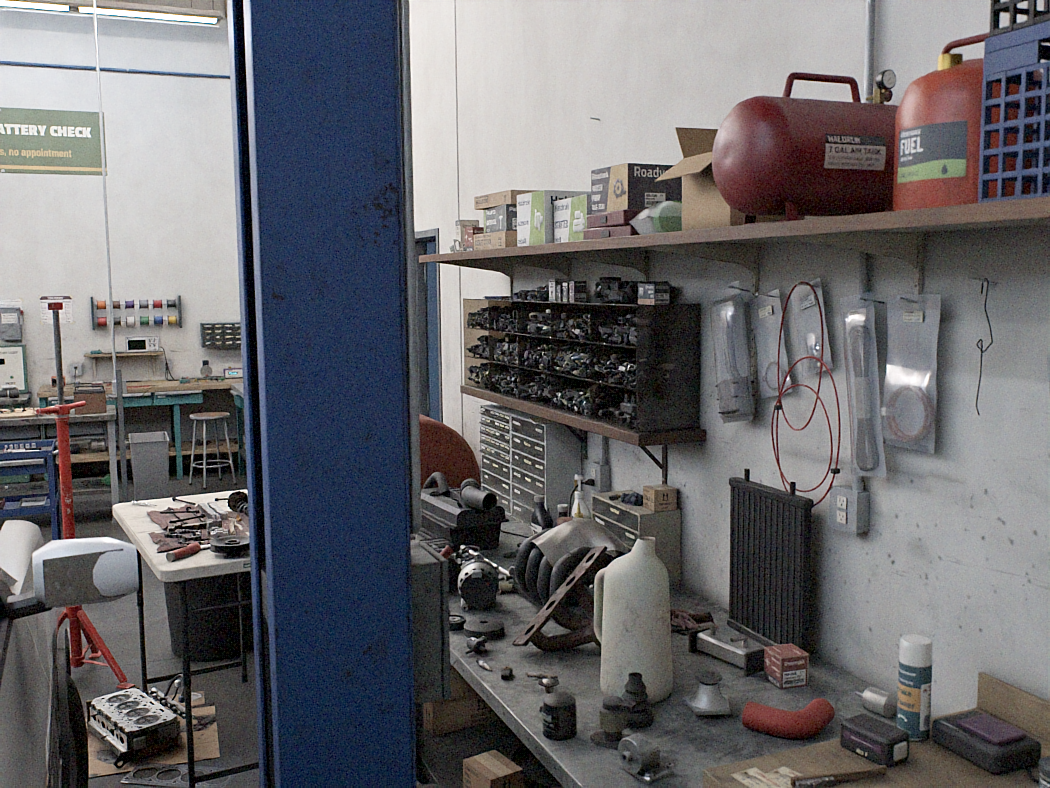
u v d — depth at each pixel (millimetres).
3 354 9427
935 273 2307
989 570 2208
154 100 9835
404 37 1892
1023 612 2130
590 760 2173
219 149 10109
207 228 10138
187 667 3551
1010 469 2142
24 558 2702
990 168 1821
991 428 2182
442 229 5629
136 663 4954
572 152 4036
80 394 7783
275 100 1809
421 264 6656
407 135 1912
